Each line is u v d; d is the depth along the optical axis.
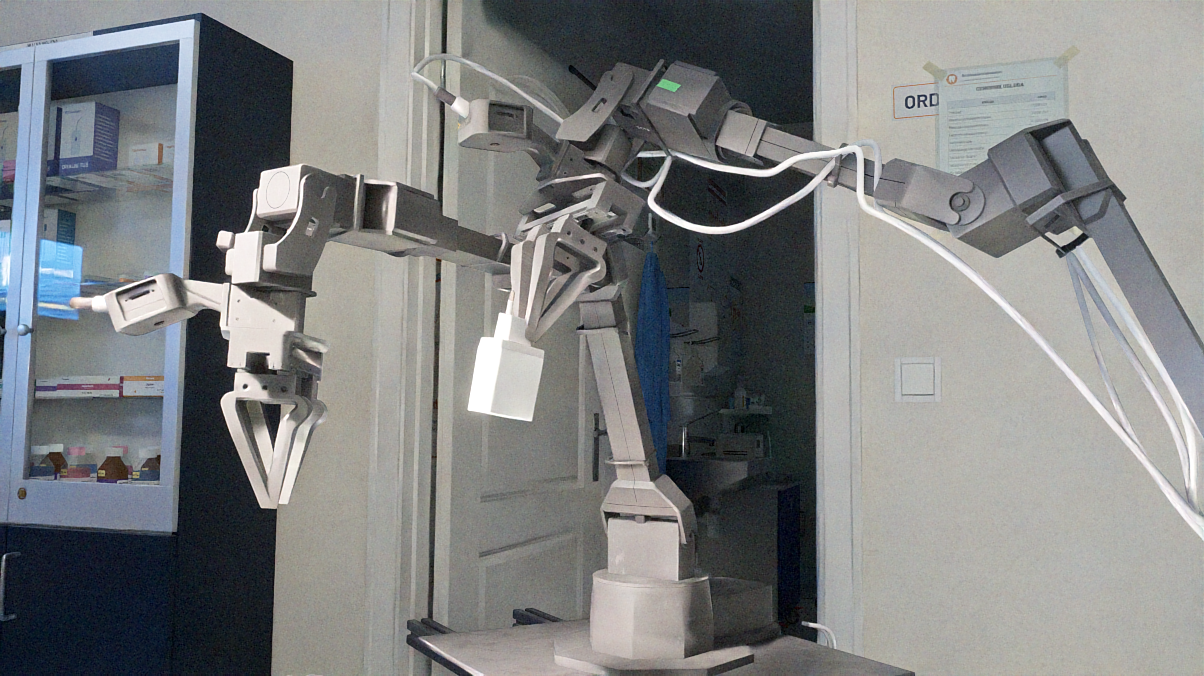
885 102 1.850
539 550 2.670
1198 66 1.673
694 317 4.781
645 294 3.879
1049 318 1.722
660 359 3.951
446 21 2.568
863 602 1.793
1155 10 1.703
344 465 2.201
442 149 2.536
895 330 1.811
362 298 2.220
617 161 0.768
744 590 1.116
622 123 0.786
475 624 2.335
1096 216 0.555
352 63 2.280
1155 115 1.690
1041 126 0.558
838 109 1.869
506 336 0.711
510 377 0.706
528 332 0.723
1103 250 0.554
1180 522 1.629
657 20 4.331
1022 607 1.701
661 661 0.969
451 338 2.276
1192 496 0.575
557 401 2.788
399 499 2.146
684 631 0.983
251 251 0.652
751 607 1.117
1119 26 1.720
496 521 2.441
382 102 2.224
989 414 1.744
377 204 0.719
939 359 1.772
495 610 2.431
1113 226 0.552
